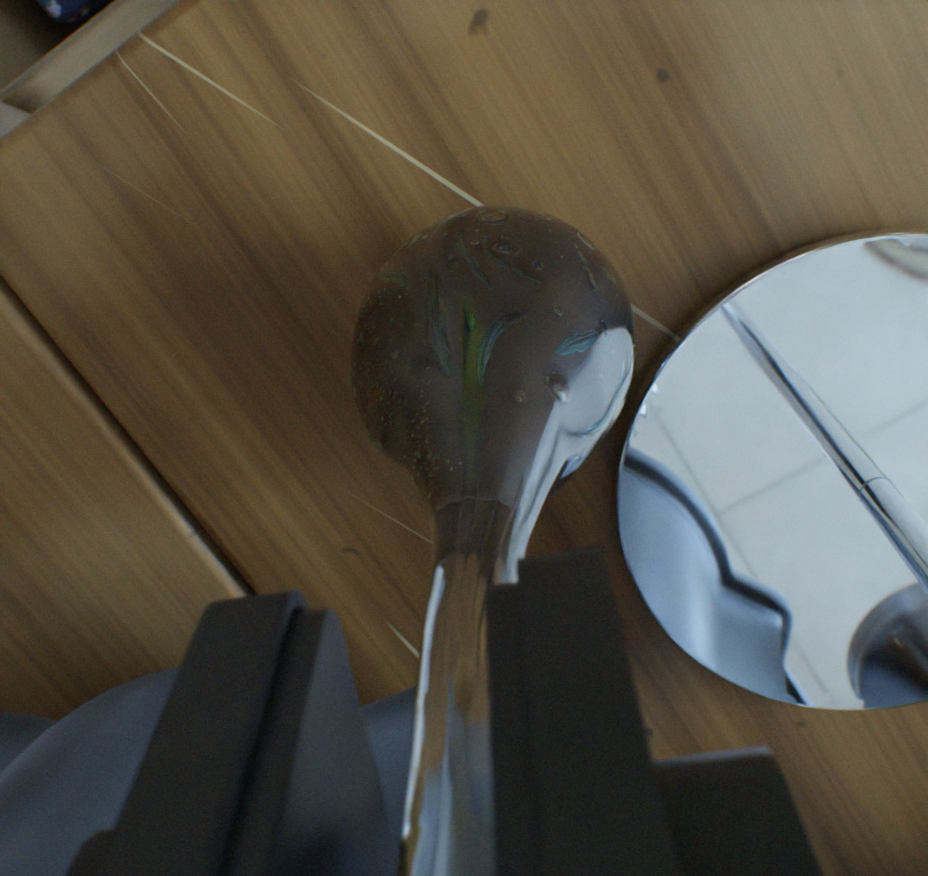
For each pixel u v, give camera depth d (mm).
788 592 183
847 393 169
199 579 195
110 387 181
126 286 174
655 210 165
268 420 182
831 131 159
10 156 167
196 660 54
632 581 190
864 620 184
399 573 192
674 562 182
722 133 160
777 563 181
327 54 159
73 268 174
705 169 162
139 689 158
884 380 168
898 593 182
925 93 157
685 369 169
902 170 161
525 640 51
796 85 157
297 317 175
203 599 197
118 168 167
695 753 204
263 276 172
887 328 164
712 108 159
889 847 210
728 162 162
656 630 194
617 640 50
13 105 629
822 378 168
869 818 207
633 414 173
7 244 173
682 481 176
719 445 173
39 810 127
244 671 53
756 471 175
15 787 136
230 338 177
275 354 177
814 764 203
